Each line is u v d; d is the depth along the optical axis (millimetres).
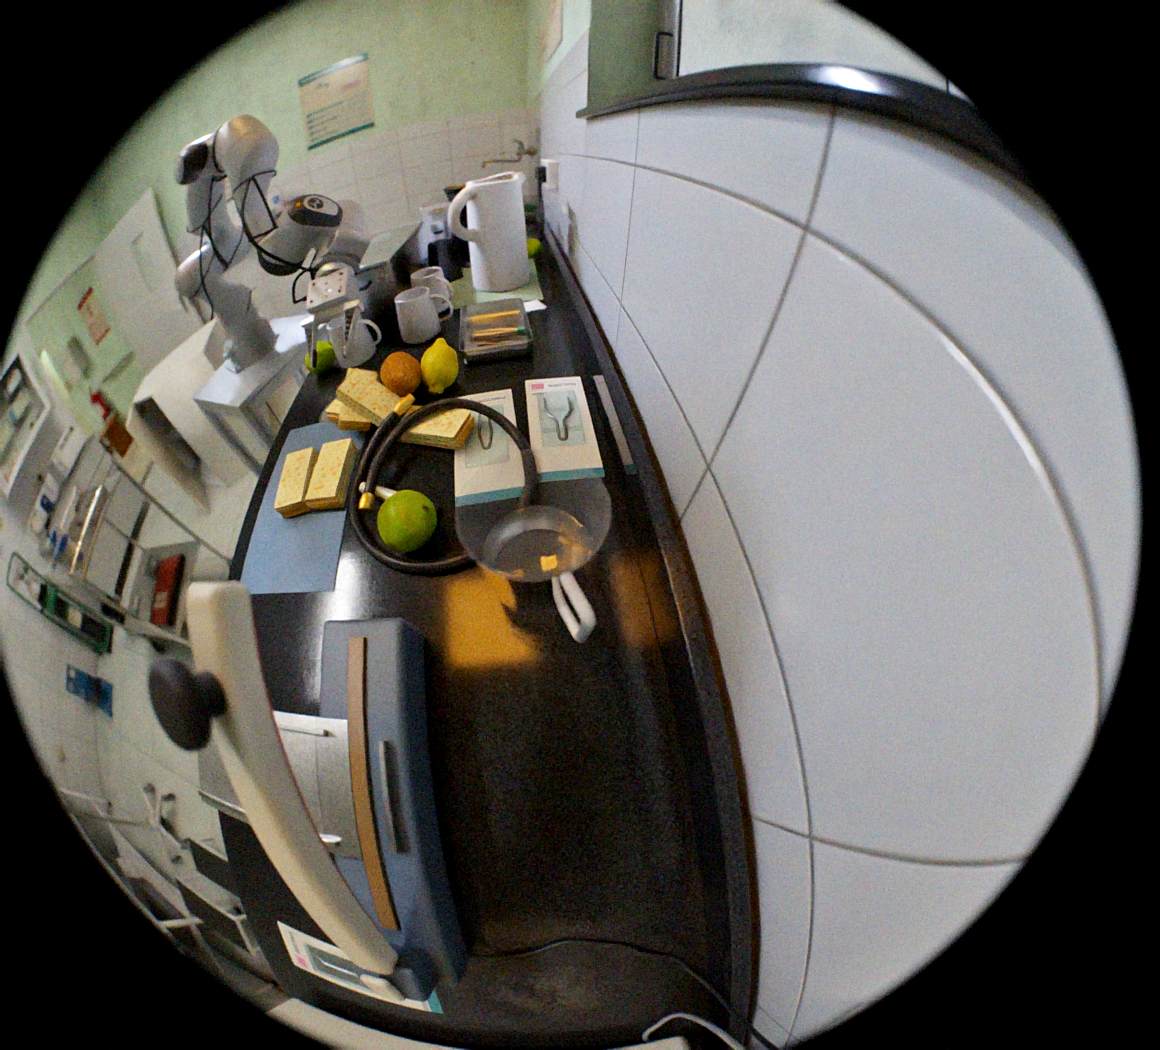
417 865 169
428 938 125
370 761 215
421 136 1118
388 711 240
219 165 199
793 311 145
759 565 220
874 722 106
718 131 129
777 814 167
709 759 218
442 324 672
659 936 163
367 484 405
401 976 74
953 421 70
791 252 129
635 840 233
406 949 109
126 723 634
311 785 192
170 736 63
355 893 141
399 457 469
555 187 712
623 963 143
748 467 222
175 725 65
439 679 318
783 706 186
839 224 90
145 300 979
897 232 63
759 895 150
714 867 180
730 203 159
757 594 223
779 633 197
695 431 296
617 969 138
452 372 518
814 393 147
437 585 371
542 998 109
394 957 88
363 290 557
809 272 123
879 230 71
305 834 105
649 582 357
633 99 174
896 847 58
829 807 119
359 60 488
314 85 517
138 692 777
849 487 133
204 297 449
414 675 281
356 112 828
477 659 330
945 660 73
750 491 224
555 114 546
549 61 435
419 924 133
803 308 137
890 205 58
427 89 842
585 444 478
